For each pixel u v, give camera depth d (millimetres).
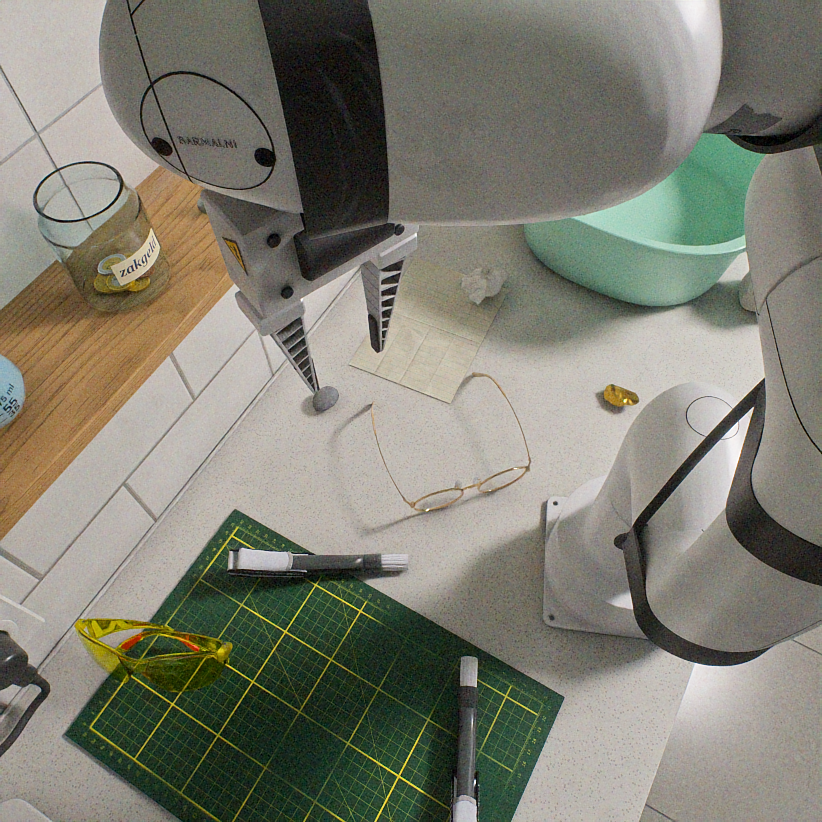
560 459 733
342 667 627
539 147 179
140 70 180
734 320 822
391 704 610
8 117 524
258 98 178
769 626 324
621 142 178
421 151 185
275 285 315
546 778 582
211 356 662
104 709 612
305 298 777
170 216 643
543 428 752
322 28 162
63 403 541
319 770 585
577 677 622
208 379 674
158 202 653
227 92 178
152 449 641
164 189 661
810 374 236
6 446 522
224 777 583
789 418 243
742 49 197
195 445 705
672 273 756
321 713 607
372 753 591
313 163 183
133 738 599
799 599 289
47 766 592
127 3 178
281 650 635
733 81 205
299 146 178
